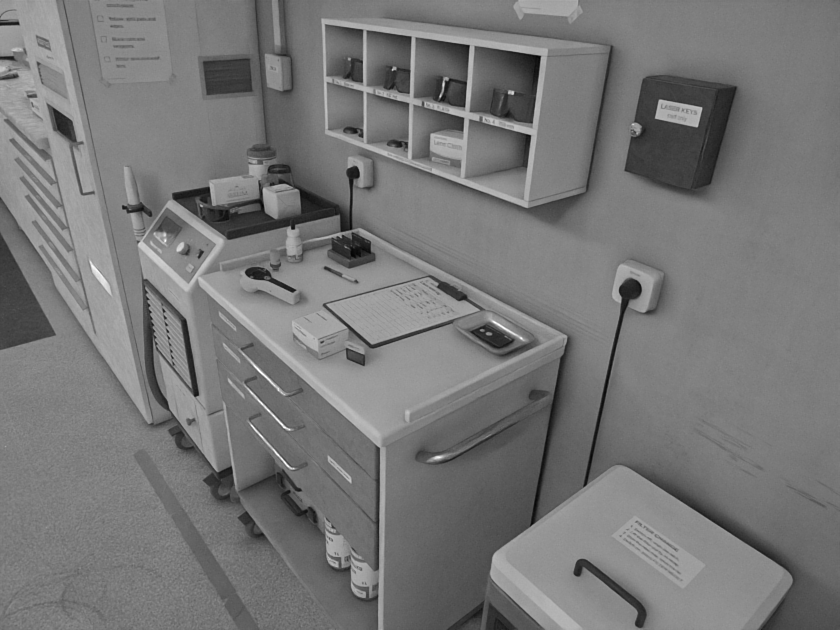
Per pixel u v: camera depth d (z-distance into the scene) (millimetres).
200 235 1731
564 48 1016
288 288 1436
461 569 1447
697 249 1086
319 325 1258
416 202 1664
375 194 1801
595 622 868
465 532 1385
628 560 965
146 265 1897
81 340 2920
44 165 2499
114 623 1669
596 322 1308
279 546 1733
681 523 1037
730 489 1172
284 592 1778
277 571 1840
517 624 955
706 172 1005
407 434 1086
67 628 1650
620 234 1200
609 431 1367
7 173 3564
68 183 2252
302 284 1532
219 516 2016
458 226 1560
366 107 1411
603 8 1091
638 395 1277
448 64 1301
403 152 1394
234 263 1592
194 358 1777
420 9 1442
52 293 3322
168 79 1934
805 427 1028
